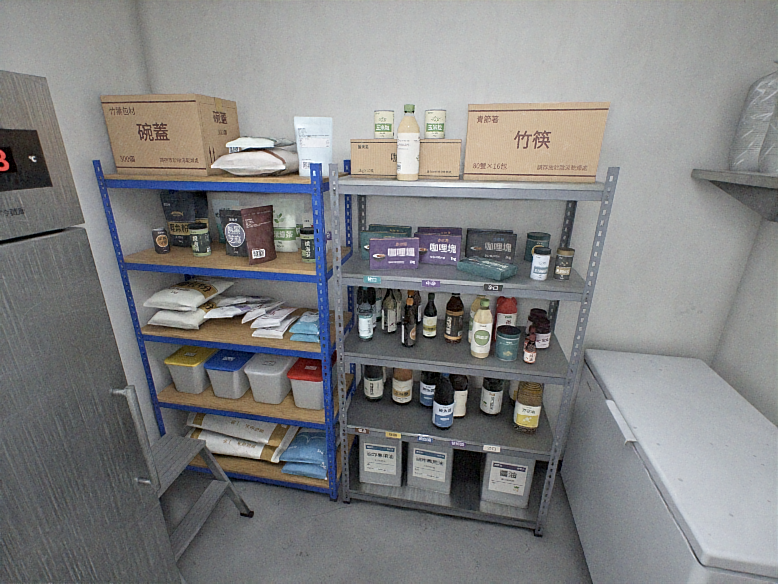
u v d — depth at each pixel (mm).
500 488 1975
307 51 1798
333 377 2156
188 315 1961
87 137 1684
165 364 2248
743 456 1297
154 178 1659
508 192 1409
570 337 2035
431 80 1742
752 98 1456
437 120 1566
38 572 841
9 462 769
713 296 1832
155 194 2083
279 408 2045
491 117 1427
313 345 1838
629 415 1493
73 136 1624
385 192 1493
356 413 2009
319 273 1667
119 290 1902
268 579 1746
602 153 1714
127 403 1043
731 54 1514
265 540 1918
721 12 1477
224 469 2213
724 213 1706
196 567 1794
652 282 1863
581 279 1580
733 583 1007
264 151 1577
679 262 1809
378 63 1759
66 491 891
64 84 1572
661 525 1206
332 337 1916
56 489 867
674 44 1536
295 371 2010
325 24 1745
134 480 1086
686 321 1895
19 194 755
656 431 1409
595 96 1646
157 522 1188
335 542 1910
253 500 2134
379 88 1794
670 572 1142
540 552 1868
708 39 1511
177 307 1918
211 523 2003
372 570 1785
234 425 2220
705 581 1024
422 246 1766
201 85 1944
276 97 1895
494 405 1954
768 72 1512
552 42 1609
